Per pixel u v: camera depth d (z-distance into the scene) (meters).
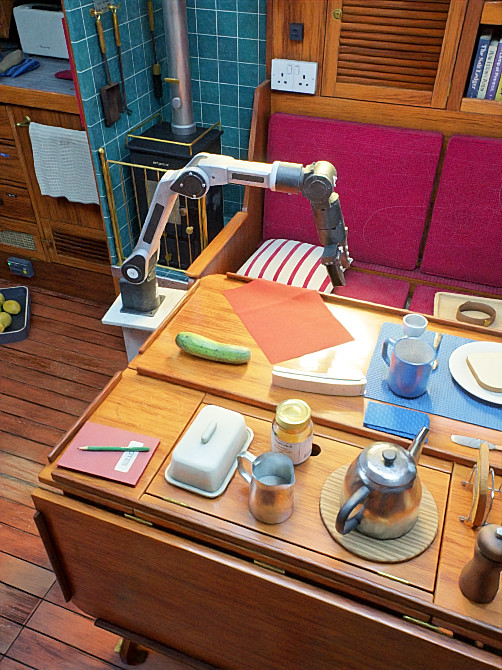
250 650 1.065
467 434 1.094
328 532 0.934
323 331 1.332
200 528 0.927
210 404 1.155
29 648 1.515
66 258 2.581
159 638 1.190
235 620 1.016
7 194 2.480
